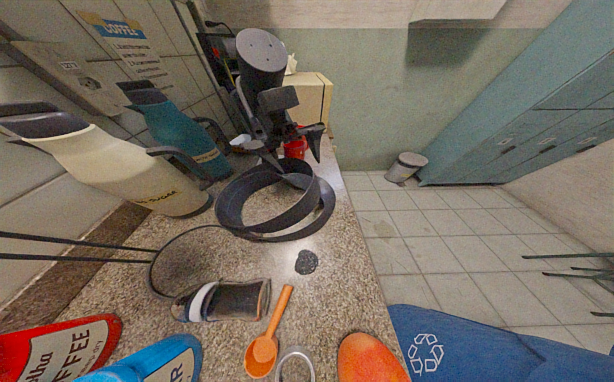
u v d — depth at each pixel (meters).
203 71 0.603
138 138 0.355
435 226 1.216
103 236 0.279
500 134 0.922
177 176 0.283
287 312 0.228
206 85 0.620
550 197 1.254
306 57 0.805
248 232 0.318
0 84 0.193
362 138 1.324
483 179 1.412
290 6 0.647
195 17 0.549
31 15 0.217
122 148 0.210
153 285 0.255
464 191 1.513
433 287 0.906
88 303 0.237
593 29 0.607
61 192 0.239
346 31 0.720
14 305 0.192
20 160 0.205
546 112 0.794
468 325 0.488
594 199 1.065
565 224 1.186
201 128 0.337
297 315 0.226
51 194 0.230
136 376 0.132
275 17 0.675
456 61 0.837
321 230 0.331
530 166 1.238
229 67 0.216
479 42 0.767
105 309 0.231
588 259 1.024
